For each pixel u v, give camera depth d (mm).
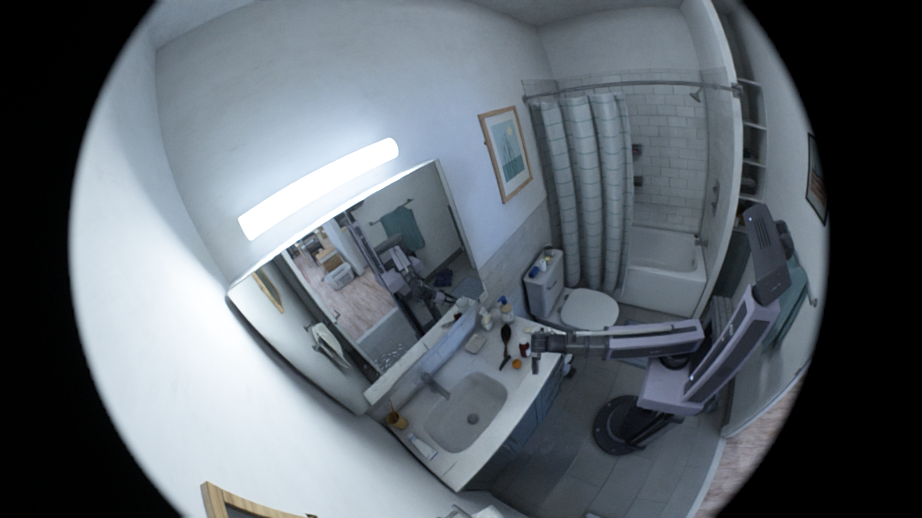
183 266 259
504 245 1419
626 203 1386
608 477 737
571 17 1258
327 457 295
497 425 802
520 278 1640
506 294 1530
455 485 601
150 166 184
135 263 104
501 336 1199
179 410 77
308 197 566
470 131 1100
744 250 855
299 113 566
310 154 623
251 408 223
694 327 467
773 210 428
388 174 833
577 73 1618
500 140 1263
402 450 761
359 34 617
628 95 1407
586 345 659
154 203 194
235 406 188
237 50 342
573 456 1000
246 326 441
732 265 1002
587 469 867
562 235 1836
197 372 154
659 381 509
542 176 1721
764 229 140
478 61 1069
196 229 398
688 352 473
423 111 891
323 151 651
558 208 1845
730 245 981
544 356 1019
